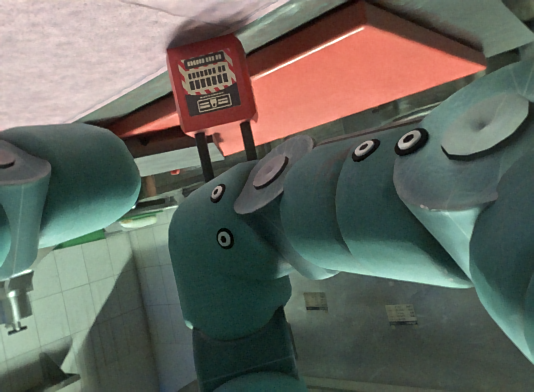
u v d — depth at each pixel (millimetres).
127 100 318
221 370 76
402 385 2350
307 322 2668
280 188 63
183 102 233
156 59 245
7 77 229
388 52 285
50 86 253
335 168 55
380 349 2404
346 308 2495
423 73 375
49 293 3087
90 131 86
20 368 2887
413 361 2303
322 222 55
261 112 382
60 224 76
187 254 79
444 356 2205
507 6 306
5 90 246
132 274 3590
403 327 2310
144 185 2618
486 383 2107
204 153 239
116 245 3524
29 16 175
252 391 73
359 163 51
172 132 373
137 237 3562
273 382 74
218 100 232
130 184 89
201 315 78
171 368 3507
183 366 3417
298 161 64
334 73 306
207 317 78
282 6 219
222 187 75
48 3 168
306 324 2674
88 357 3221
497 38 380
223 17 210
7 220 65
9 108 277
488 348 2080
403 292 2284
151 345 3622
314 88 337
